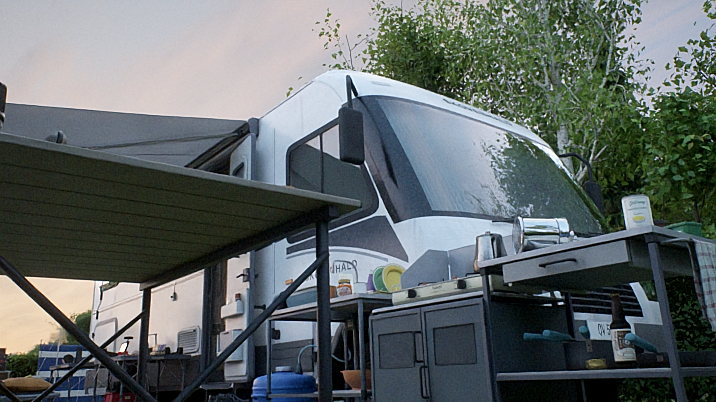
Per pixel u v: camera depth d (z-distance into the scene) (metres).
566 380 2.306
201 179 0.829
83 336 0.734
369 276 3.350
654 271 1.670
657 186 9.014
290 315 3.086
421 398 2.274
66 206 0.927
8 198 0.879
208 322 5.500
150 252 1.263
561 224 2.068
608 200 17.076
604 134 11.682
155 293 6.561
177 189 0.867
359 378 2.724
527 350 2.202
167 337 6.111
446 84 17.198
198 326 5.560
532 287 2.127
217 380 5.433
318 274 0.960
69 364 5.947
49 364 10.707
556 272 1.904
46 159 0.737
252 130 5.140
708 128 9.229
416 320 2.355
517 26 13.419
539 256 2.022
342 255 3.966
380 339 2.506
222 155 5.596
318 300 0.949
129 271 1.457
